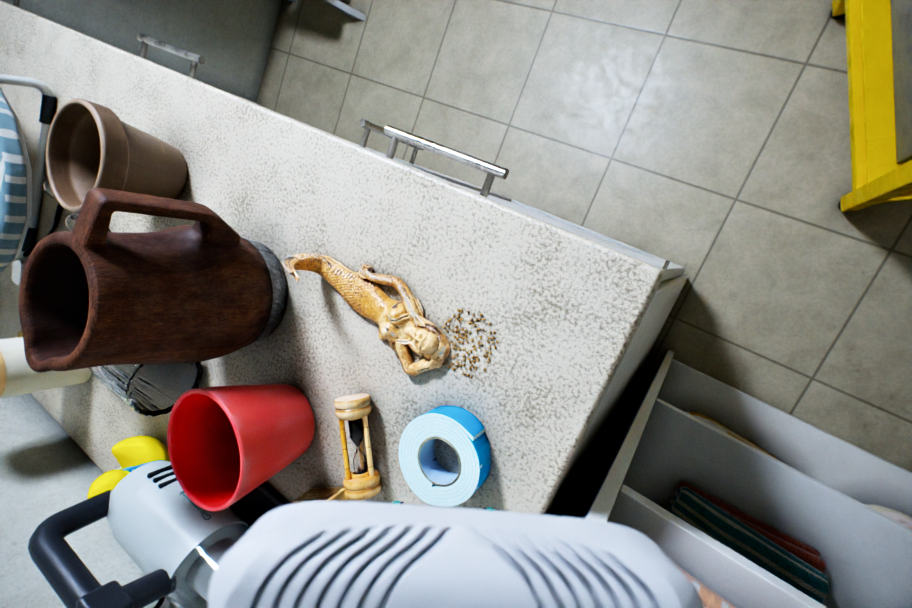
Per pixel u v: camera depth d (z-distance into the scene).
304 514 0.093
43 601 0.518
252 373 0.521
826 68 0.991
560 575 0.086
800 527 0.671
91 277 0.338
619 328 0.340
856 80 0.866
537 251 0.365
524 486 0.381
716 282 1.108
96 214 0.336
